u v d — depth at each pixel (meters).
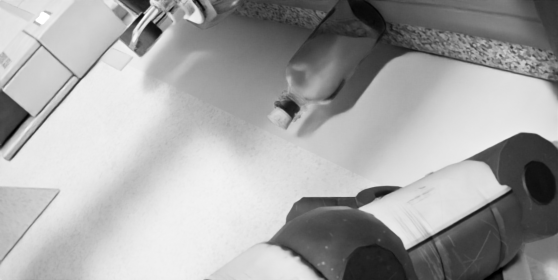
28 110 0.741
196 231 0.420
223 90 0.527
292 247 0.100
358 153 0.375
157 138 0.542
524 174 0.118
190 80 0.579
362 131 0.386
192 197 0.450
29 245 0.562
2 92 0.738
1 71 0.729
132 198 0.501
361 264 0.096
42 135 0.733
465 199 0.112
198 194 0.448
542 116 0.308
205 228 0.416
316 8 0.450
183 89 0.575
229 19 0.618
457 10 0.319
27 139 0.760
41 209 0.586
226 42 0.586
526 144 0.122
